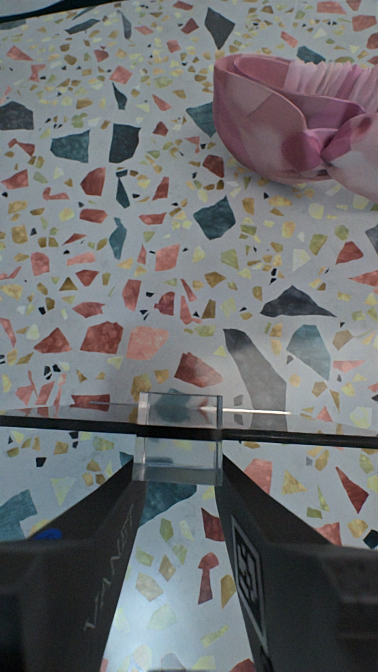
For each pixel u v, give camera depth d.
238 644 0.170
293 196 0.256
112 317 0.232
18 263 0.251
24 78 0.317
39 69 0.320
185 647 0.171
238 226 0.250
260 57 0.206
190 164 0.272
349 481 0.190
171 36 0.324
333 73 0.202
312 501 0.188
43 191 0.272
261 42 0.314
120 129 0.289
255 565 0.063
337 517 0.185
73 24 0.339
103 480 0.199
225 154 0.273
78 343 0.227
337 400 0.205
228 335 0.223
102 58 0.320
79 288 0.241
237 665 0.167
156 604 0.177
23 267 0.250
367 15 0.317
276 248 0.242
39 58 0.325
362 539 0.181
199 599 0.177
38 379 0.221
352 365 0.212
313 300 0.227
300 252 0.240
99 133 0.289
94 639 0.060
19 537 0.191
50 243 0.255
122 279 0.241
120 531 0.074
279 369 0.213
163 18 0.334
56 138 0.290
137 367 0.220
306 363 0.214
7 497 0.199
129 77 0.309
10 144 0.291
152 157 0.276
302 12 0.324
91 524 0.062
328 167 0.216
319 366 0.213
